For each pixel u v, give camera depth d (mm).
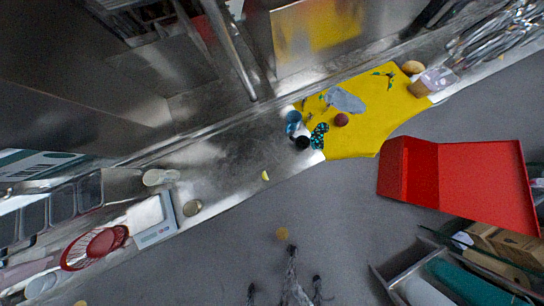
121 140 453
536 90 1672
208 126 578
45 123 305
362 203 1314
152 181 497
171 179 526
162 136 531
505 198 842
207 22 769
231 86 637
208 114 595
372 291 1116
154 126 474
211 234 1249
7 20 258
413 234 1233
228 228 1262
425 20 756
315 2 397
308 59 607
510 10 556
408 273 952
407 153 1453
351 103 632
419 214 1281
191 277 1156
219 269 1170
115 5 1053
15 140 309
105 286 1143
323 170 1410
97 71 376
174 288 1135
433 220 1265
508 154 890
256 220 1279
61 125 325
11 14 267
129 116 402
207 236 1244
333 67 665
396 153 1224
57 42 319
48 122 306
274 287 1130
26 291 408
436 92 675
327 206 1309
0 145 304
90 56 378
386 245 1210
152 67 478
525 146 1465
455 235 1045
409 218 1272
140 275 1163
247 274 1158
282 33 438
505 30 531
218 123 589
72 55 336
